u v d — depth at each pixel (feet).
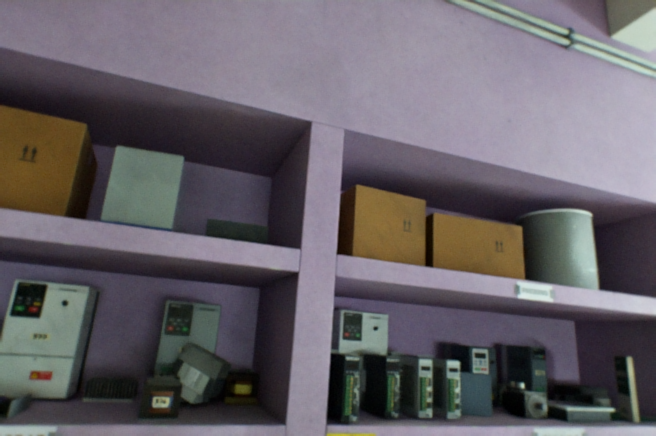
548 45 5.323
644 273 5.695
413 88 4.420
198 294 4.794
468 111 4.608
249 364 4.807
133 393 3.767
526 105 4.939
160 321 4.598
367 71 4.268
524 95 4.966
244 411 3.692
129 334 4.469
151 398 3.130
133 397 3.821
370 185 5.439
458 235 4.531
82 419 2.960
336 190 3.845
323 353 3.462
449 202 5.866
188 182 5.045
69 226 3.046
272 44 3.964
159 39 3.599
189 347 3.788
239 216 5.160
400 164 4.736
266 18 4.007
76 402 3.559
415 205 4.481
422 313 5.706
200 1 3.813
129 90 3.628
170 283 4.721
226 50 3.789
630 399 4.709
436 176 5.000
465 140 4.499
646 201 5.315
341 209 4.445
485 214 6.276
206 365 3.693
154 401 3.115
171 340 3.941
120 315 4.481
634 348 5.669
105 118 4.156
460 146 4.456
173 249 3.250
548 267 5.072
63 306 3.718
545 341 6.296
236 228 3.620
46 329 3.638
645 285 5.659
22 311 3.605
